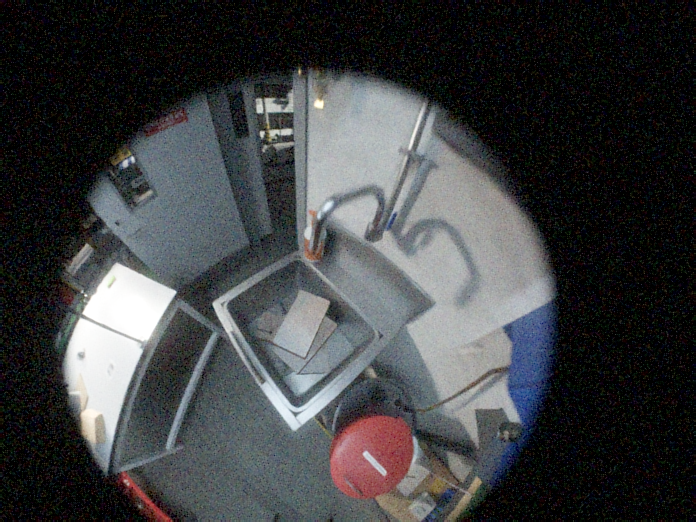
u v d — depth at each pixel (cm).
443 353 39.7
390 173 22.8
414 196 22.6
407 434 33.9
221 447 94.5
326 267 59.4
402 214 27.9
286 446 98.5
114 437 31.0
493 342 22.3
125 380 43.9
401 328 52.6
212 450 92.3
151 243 79.1
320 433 103.3
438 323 36.7
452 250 23.1
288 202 246.2
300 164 37.5
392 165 21.0
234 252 148.9
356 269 52.8
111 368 45.1
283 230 203.3
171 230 85.4
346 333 68.9
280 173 292.4
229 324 49.0
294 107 20.8
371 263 45.2
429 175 17.0
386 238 36.2
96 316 58.7
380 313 51.1
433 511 45.9
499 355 21.4
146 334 54.5
